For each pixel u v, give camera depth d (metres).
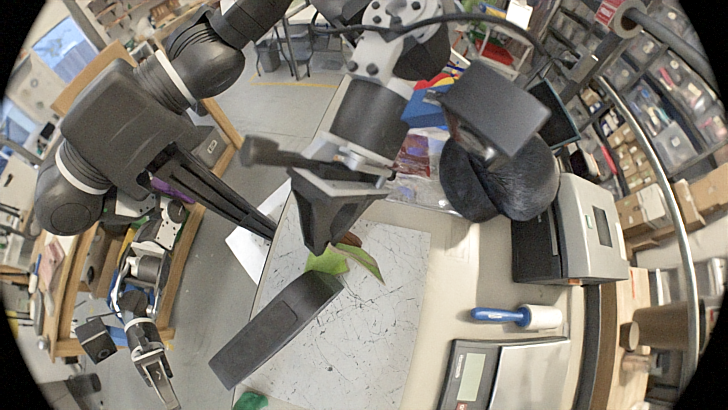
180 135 0.201
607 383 0.191
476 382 0.230
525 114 0.064
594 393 0.211
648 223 0.692
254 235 0.781
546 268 0.248
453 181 0.358
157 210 0.274
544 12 1.220
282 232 0.370
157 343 0.158
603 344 0.272
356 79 0.114
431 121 0.118
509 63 1.387
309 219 0.154
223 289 1.093
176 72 0.157
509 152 0.070
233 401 0.225
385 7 0.090
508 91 0.067
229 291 1.091
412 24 0.077
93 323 0.101
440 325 0.303
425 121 0.118
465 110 0.078
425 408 0.236
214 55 0.171
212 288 1.088
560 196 0.253
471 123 0.077
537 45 0.060
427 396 0.247
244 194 1.388
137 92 0.122
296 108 1.781
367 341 0.293
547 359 0.217
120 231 1.055
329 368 0.270
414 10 0.081
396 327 0.303
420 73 0.121
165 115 0.168
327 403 0.241
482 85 0.072
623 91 0.942
